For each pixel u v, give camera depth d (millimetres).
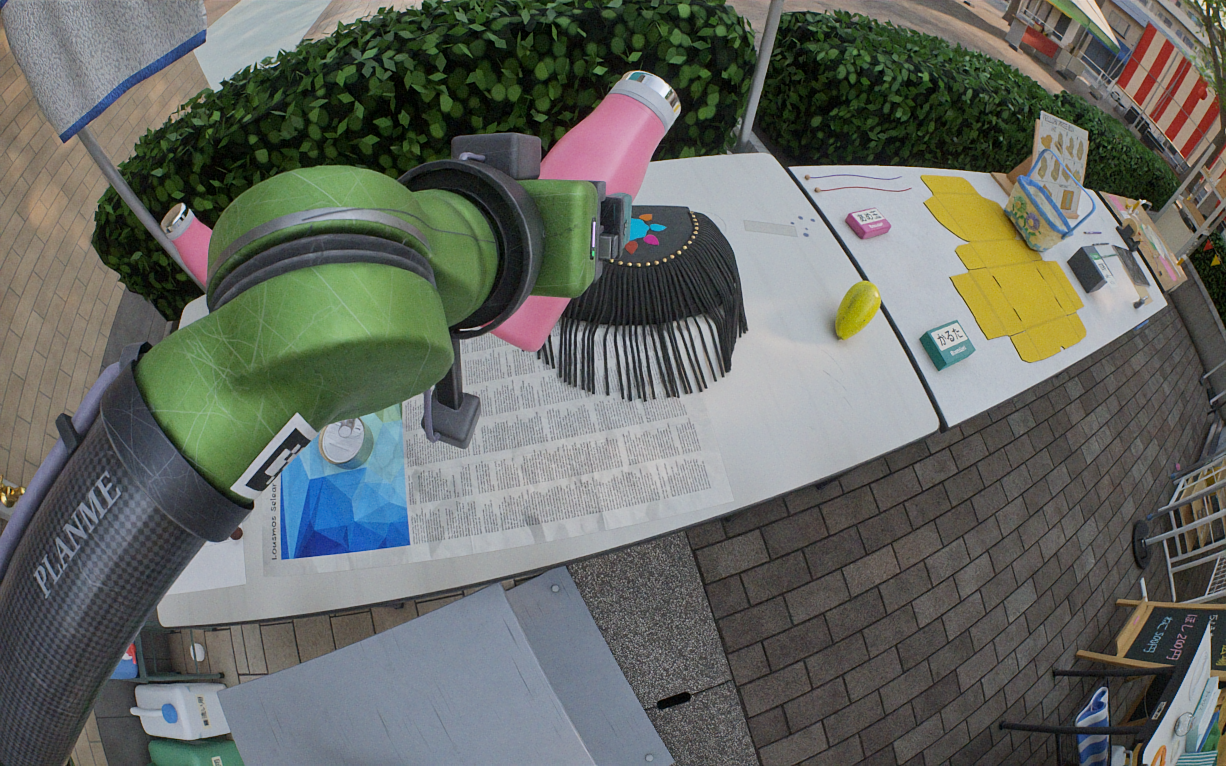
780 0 491
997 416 1382
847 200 786
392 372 97
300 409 82
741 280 632
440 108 725
